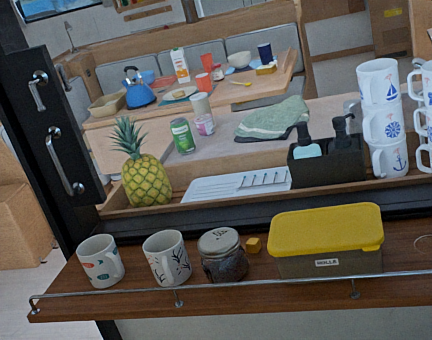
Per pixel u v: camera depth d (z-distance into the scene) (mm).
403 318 1197
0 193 3093
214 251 959
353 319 1231
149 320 1386
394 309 1190
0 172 3209
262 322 1299
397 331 1219
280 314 1274
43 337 2539
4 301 2922
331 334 1268
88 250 1132
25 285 3017
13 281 3093
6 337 2618
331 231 926
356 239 886
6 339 2603
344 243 882
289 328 1289
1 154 3140
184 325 1365
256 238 1080
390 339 1235
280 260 943
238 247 979
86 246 1127
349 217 950
